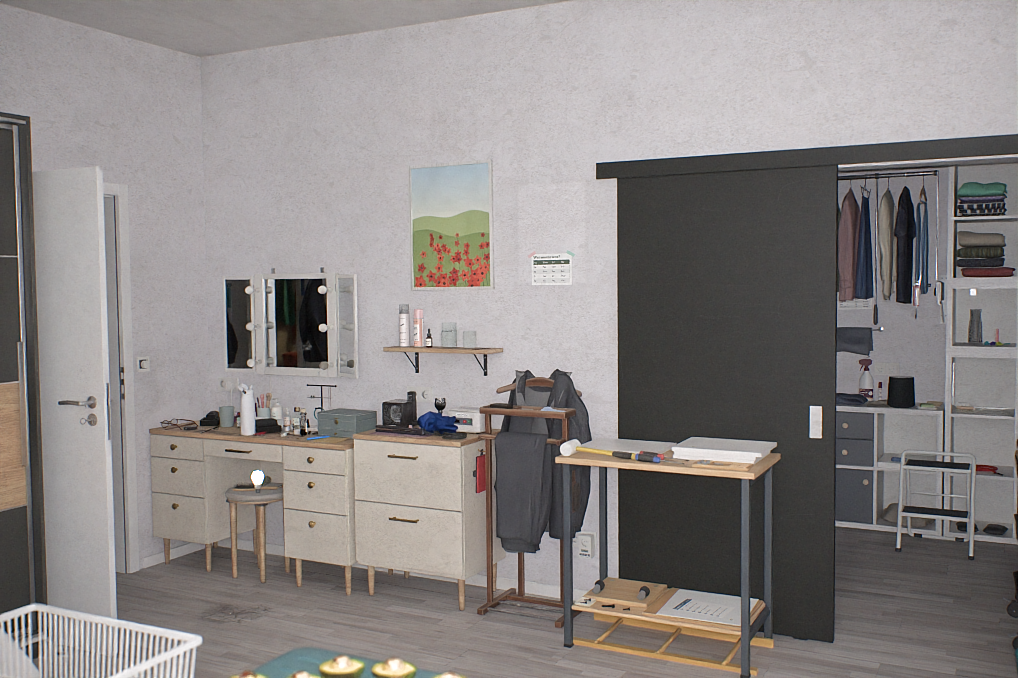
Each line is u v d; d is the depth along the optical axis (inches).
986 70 147.25
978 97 147.93
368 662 81.69
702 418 167.32
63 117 187.42
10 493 153.21
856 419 232.00
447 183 190.74
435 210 192.31
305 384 209.81
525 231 183.93
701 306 166.38
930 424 237.77
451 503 174.84
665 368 169.88
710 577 168.14
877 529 230.78
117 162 198.85
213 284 220.34
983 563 204.04
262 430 197.21
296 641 163.21
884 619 171.09
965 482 235.03
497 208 186.38
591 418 179.75
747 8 162.97
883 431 241.26
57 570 161.60
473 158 188.20
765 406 162.30
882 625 168.14
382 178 198.02
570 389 173.35
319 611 178.04
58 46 186.20
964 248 220.23
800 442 159.99
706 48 166.47
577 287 179.67
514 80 183.34
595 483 180.06
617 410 177.33
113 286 199.90
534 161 182.32
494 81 185.27
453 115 189.72
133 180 202.53
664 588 166.09
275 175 210.59
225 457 205.30
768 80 162.02
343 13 184.31
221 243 218.62
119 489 202.20
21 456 154.81
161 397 210.11
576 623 170.54
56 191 156.93
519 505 169.26
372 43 197.43
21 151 153.34
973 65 148.01
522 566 181.21
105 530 155.82
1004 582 191.20
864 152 152.42
